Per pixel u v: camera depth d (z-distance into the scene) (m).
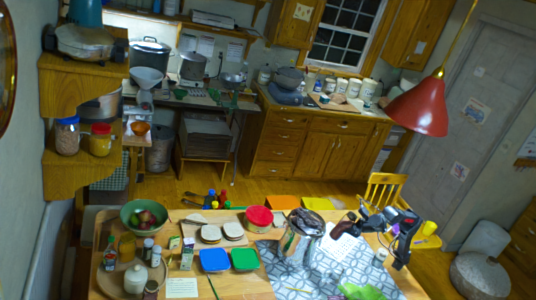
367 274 2.079
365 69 4.269
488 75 3.503
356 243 2.285
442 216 3.885
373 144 4.087
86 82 1.372
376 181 2.709
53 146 1.557
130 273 1.546
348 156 4.073
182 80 3.337
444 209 3.876
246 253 1.921
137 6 3.209
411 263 3.455
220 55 3.671
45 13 1.380
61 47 1.312
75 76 1.349
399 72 4.440
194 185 3.609
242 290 1.767
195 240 1.940
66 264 2.378
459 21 3.735
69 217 2.712
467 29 3.644
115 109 1.799
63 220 2.246
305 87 3.946
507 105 3.322
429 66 4.055
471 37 3.617
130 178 2.571
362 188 4.399
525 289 3.563
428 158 4.107
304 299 1.815
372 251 2.261
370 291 1.951
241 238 2.022
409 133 4.243
